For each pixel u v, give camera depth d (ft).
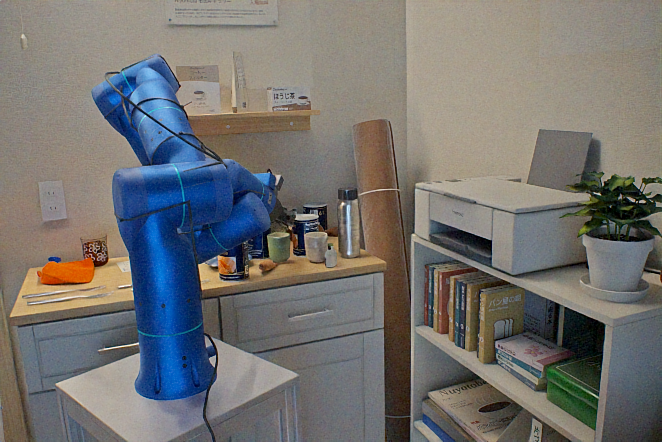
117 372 3.788
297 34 6.314
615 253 3.236
